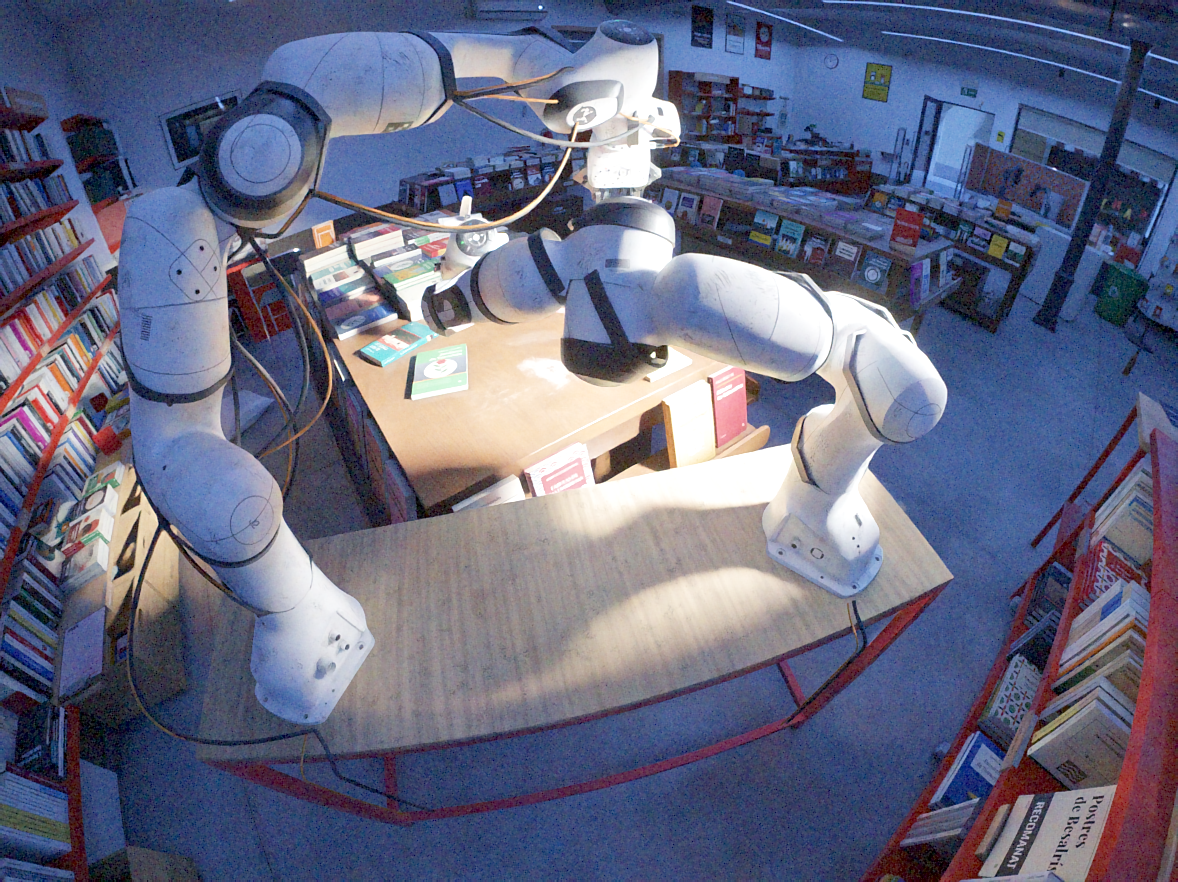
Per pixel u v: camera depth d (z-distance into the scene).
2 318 1.146
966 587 1.577
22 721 0.638
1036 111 4.489
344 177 4.430
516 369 1.157
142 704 0.318
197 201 0.289
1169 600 0.478
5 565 0.750
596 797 1.157
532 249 0.477
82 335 1.666
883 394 0.452
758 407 2.467
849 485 0.616
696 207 2.795
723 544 0.745
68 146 1.889
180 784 1.029
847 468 0.589
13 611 0.763
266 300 2.899
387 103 0.352
